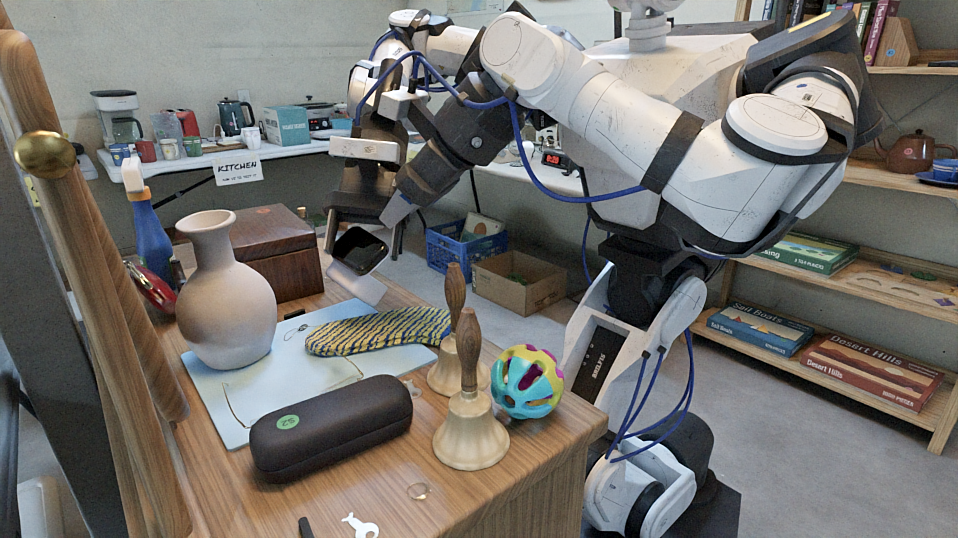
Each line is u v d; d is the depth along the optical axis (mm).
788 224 463
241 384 636
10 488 658
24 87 279
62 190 306
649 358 867
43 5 2619
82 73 2793
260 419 507
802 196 459
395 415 533
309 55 3516
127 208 3110
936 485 1544
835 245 1924
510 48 512
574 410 588
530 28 499
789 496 1512
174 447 512
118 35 2841
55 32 2677
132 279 772
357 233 733
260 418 510
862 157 1886
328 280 930
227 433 555
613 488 867
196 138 2598
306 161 3723
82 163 2507
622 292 923
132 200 837
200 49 3104
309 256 848
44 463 1673
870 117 592
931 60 1675
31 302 801
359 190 724
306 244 838
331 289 895
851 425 1789
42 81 285
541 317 2532
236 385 634
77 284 325
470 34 938
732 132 410
